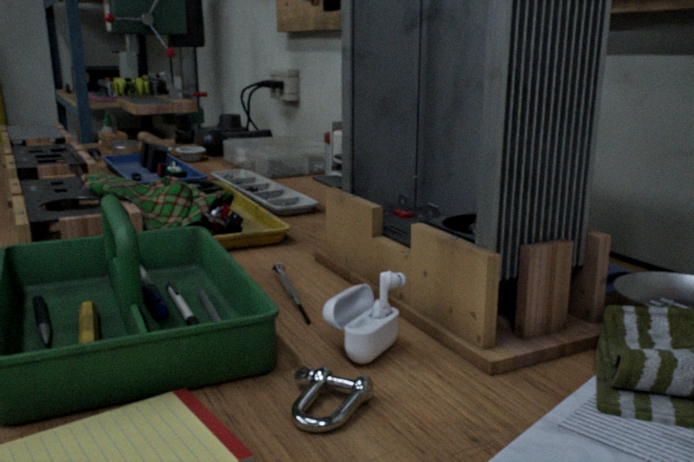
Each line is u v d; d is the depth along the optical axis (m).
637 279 0.631
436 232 0.561
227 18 2.012
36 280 0.673
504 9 0.469
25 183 0.926
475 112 0.665
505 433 0.429
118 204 0.571
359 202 0.670
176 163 1.330
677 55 0.711
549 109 0.509
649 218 0.764
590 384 0.490
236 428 0.434
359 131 0.710
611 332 0.535
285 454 0.406
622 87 0.776
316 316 0.613
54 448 0.402
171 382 0.471
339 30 1.380
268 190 1.143
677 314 0.536
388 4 0.691
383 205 0.746
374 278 0.662
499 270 0.524
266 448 0.413
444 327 0.560
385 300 0.505
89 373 0.446
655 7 0.693
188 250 0.728
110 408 0.459
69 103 2.488
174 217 0.843
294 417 0.433
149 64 3.089
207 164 1.408
